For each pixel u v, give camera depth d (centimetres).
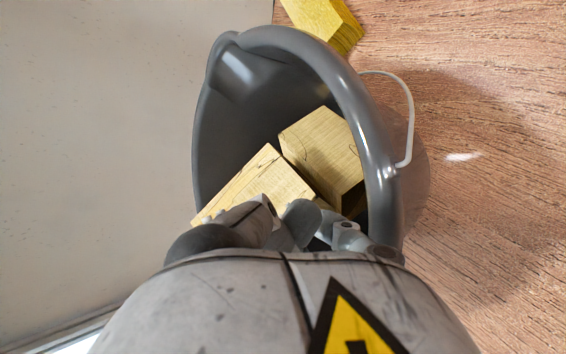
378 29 37.6
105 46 41.4
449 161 32.2
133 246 60.6
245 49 24.5
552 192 25.3
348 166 31.9
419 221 36.0
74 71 39.9
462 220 31.8
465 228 31.6
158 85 48.4
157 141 53.4
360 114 14.8
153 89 48.2
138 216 57.5
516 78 26.5
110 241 55.8
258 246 5.8
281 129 43.4
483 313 31.1
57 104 40.6
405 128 28.1
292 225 10.2
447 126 31.9
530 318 27.7
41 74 37.7
